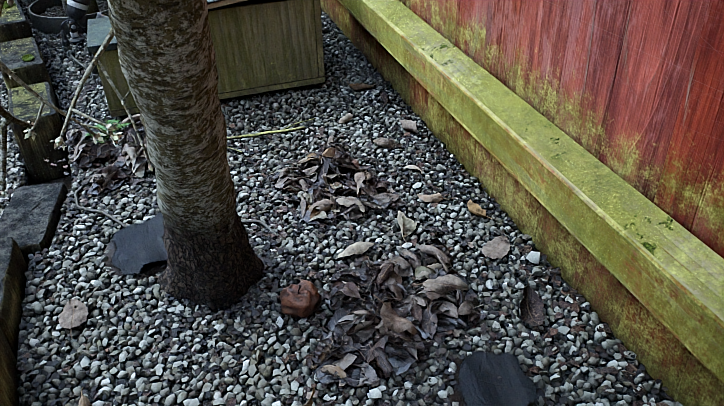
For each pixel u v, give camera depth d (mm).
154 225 1019
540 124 862
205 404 753
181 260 809
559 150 814
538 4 841
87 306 884
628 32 688
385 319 781
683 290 620
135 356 817
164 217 742
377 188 1080
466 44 1063
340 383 756
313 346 811
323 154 1096
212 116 637
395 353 779
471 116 981
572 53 790
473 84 987
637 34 678
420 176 1117
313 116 1328
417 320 837
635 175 734
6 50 1469
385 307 781
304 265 938
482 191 1095
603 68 749
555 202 805
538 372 769
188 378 776
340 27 1750
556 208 807
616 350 794
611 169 767
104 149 1188
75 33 1698
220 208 730
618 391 751
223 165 694
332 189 1070
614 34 720
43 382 783
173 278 870
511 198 1021
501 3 930
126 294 899
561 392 752
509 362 776
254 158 1194
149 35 520
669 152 667
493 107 928
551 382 764
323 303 877
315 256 957
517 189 999
